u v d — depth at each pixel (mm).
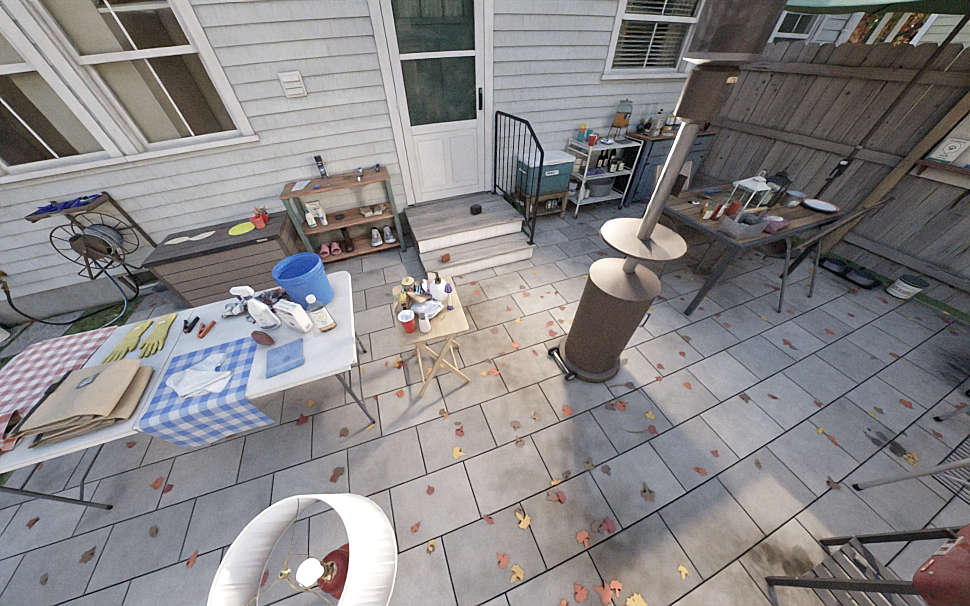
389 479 1496
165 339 1320
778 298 2402
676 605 1085
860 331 2086
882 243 2480
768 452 1493
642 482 1431
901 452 1438
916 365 1839
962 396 1647
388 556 854
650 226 1224
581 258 2939
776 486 1370
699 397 1761
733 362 1939
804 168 2870
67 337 1345
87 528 1323
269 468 1543
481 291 2607
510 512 1366
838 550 1053
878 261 2534
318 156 2462
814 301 2356
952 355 1877
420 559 1241
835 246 2802
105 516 1363
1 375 1180
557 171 3084
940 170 2046
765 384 1800
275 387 1115
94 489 1458
